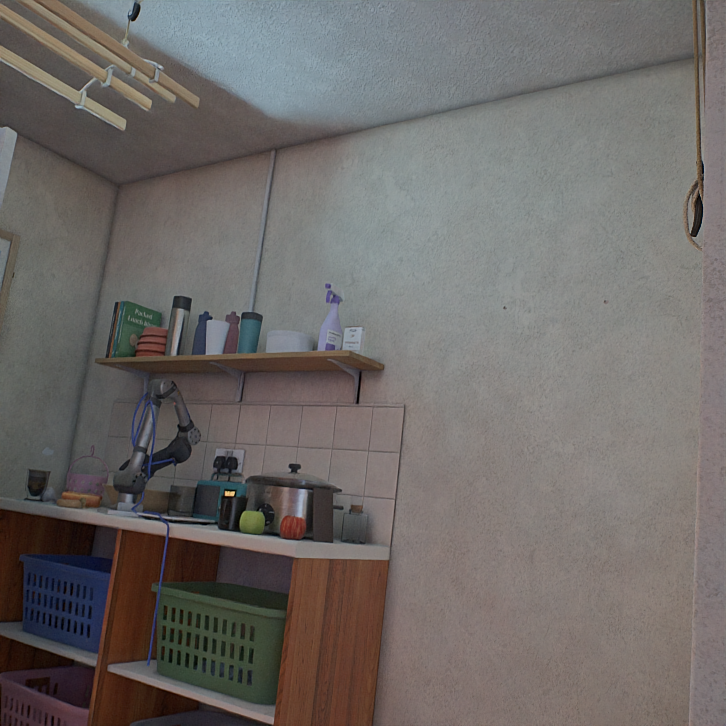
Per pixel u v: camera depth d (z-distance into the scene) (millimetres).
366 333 2730
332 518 2323
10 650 2955
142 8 2349
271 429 2865
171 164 3454
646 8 2097
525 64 2418
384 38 2368
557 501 2217
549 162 2476
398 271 2712
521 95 2591
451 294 2571
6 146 2277
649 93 2337
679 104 2276
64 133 3260
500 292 2470
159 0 2302
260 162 3235
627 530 2092
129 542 2530
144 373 3303
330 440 2703
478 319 2493
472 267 2549
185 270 3347
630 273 2247
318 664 2153
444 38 2335
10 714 2730
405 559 2446
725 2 779
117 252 3650
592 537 2140
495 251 2514
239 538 2196
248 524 2255
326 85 2670
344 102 2768
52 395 3436
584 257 2337
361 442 2630
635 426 2142
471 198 2611
